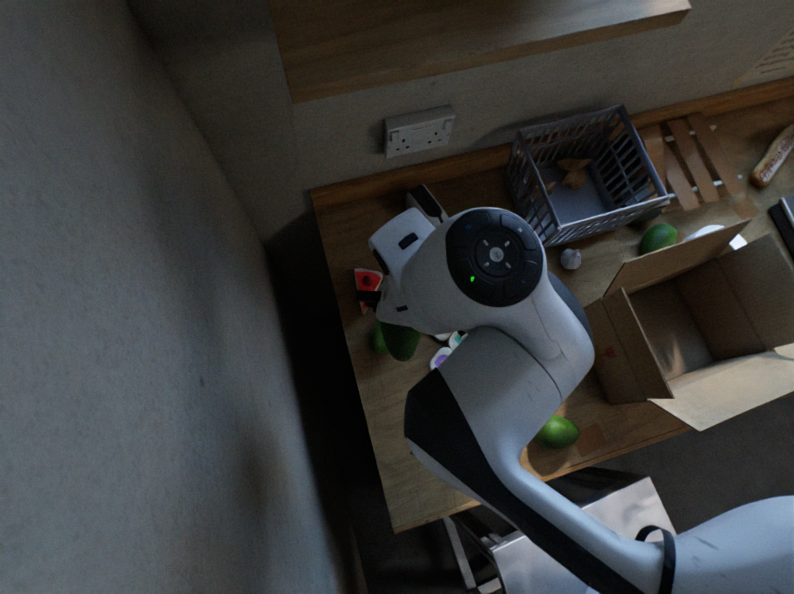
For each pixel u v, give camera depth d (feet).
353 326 3.075
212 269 1.863
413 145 2.801
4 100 0.772
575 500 5.645
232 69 1.989
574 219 3.387
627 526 2.761
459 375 1.030
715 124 3.725
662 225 3.206
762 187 3.579
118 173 1.161
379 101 2.467
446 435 0.956
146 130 1.462
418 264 1.062
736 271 2.788
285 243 3.772
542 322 0.958
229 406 1.628
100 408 0.825
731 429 6.007
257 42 1.899
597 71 2.789
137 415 0.952
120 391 0.908
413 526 2.749
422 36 1.305
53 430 0.689
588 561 0.828
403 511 2.770
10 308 0.663
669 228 3.174
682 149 3.449
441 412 0.983
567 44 1.380
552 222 2.836
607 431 2.975
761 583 0.717
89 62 1.155
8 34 0.831
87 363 0.819
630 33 1.420
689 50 2.873
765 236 2.591
